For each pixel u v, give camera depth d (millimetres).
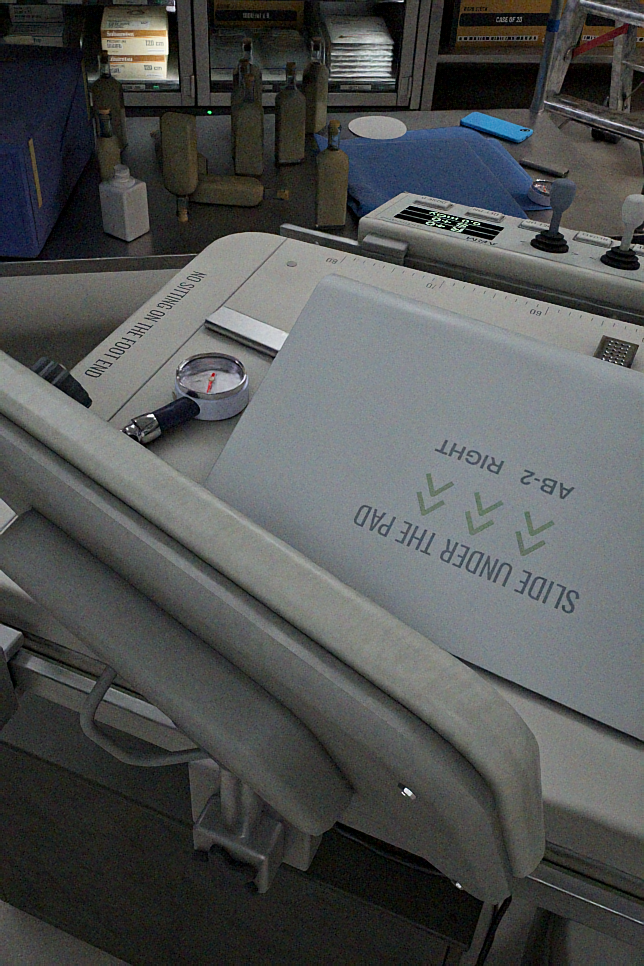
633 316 901
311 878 830
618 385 624
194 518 296
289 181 1876
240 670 319
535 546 592
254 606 281
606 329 860
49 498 320
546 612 575
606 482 600
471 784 254
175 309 853
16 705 597
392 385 656
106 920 1107
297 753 313
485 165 1961
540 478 609
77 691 563
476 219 1017
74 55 1784
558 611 574
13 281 2362
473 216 1022
